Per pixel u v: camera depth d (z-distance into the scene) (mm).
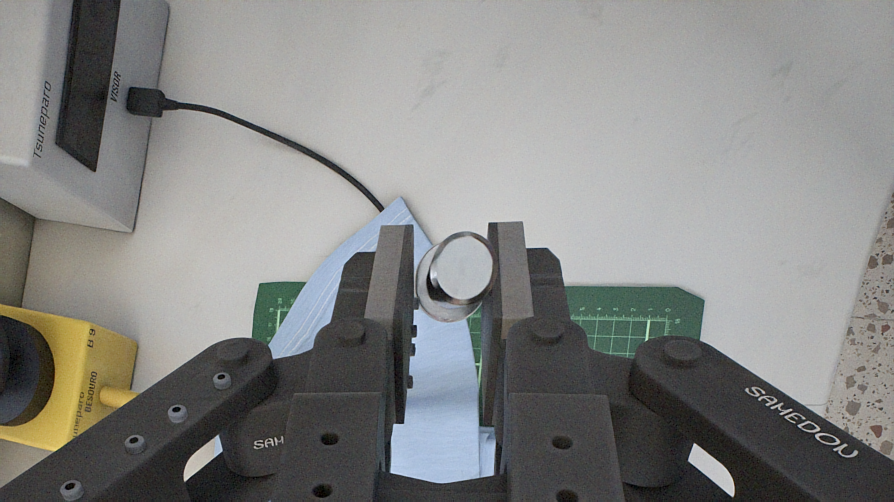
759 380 95
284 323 491
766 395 93
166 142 521
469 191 460
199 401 101
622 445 106
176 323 519
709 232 422
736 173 418
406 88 471
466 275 112
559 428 84
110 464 92
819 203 407
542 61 448
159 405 101
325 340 110
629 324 432
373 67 478
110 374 502
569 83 443
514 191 452
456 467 444
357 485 79
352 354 107
